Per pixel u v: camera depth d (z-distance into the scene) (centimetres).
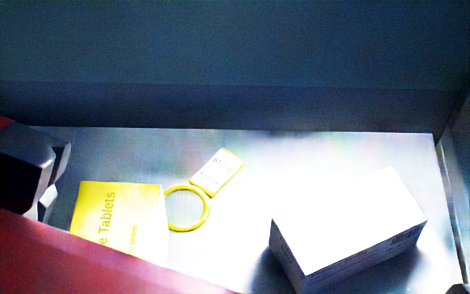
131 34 61.9
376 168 68.4
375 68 65.8
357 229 57.8
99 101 70.2
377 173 61.4
